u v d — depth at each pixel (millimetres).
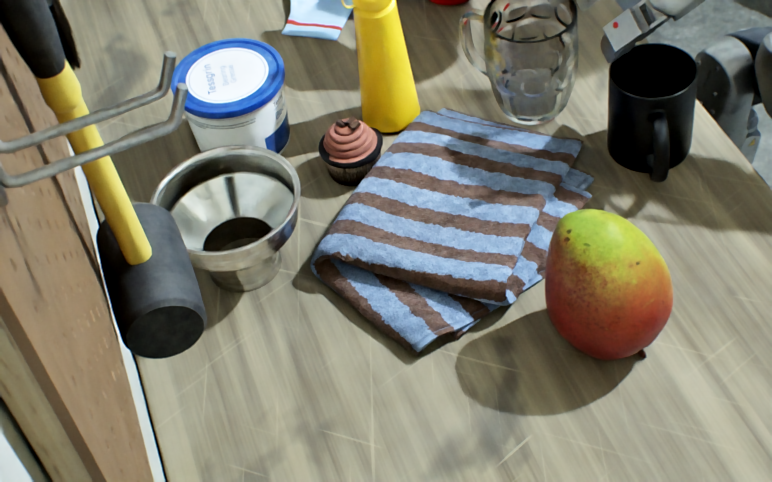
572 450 1028
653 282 1013
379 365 1108
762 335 1083
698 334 1091
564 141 1257
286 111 1296
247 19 1469
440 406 1072
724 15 2727
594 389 1065
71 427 501
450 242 1156
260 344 1140
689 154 1238
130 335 793
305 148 1309
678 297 1121
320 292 1173
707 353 1077
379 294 1142
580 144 1253
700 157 1233
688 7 1083
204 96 1243
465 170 1216
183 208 1188
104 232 839
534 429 1045
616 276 1002
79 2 1529
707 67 1609
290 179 1156
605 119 1285
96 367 632
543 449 1032
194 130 1275
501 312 1132
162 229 833
